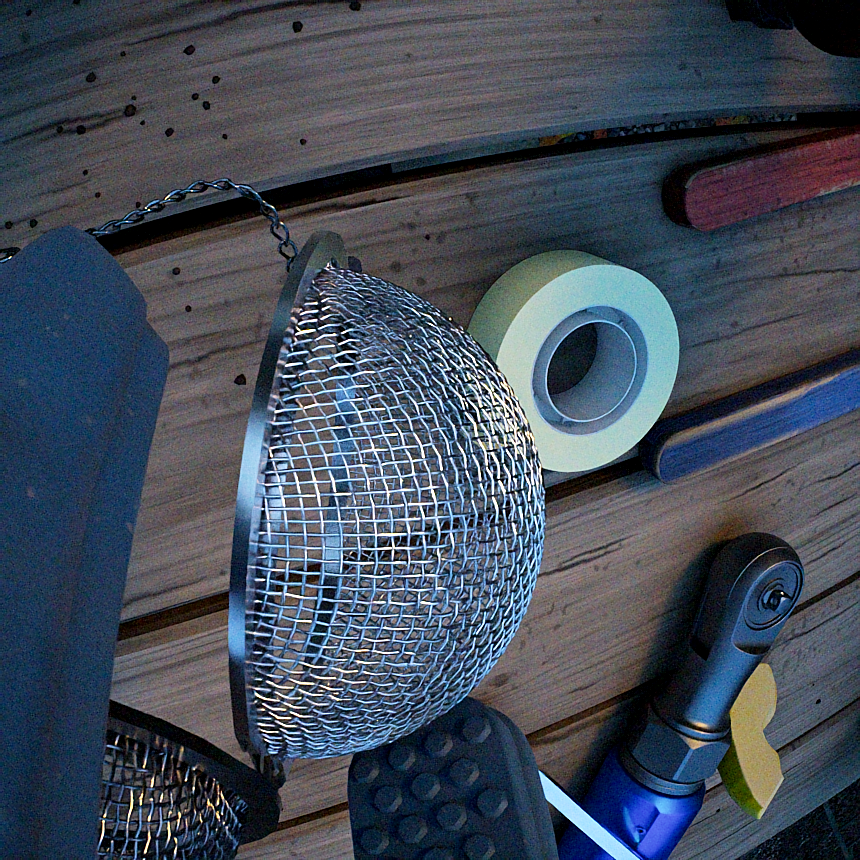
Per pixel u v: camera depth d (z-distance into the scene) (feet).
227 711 0.736
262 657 0.176
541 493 0.229
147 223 0.877
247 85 0.528
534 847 0.213
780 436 0.806
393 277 0.629
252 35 0.513
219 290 0.583
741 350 0.791
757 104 0.683
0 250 0.244
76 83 0.479
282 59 0.529
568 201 0.656
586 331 0.713
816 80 0.696
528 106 0.610
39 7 0.444
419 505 0.182
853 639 1.122
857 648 1.140
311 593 0.721
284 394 0.181
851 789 7.775
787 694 1.102
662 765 0.861
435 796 0.236
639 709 0.928
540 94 0.609
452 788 0.236
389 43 0.551
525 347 0.623
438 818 0.227
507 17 0.572
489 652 0.210
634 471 0.815
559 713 0.908
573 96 0.619
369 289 0.211
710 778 1.118
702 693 0.847
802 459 0.894
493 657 0.217
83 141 0.499
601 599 0.854
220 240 0.568
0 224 0.498
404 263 0.627
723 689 0.839
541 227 0.657
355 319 0.196
